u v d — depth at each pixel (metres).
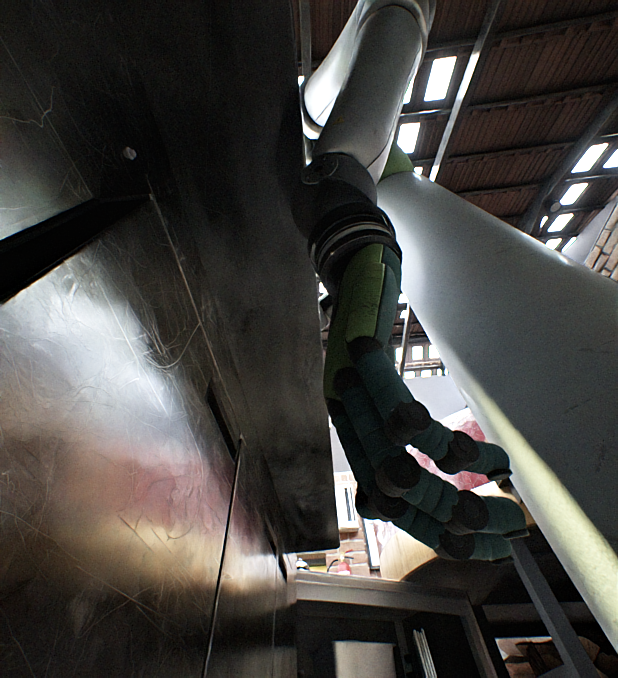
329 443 0.799
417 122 2.206
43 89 0.217
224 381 0.541
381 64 0.286
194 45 0.343
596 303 0.212
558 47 1.958
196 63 0.351
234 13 0.331
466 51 1.908
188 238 0.441
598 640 1.608
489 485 1.474
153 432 0.300
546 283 0.241
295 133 0.394
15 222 0.183
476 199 2.848
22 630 0.169
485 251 0.302
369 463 0.145
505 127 2.315
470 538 0.130
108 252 0.260
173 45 0.343
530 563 1.259
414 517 0.134
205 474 0.414
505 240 0.306
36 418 0.182
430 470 1.720
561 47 1.955
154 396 0.308
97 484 0.223
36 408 0.183
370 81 0.278
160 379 0.323
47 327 0.195
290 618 0.953
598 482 0.159
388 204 0.523
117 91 0.305
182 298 0.398
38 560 0.178
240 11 0.330
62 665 0.190
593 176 2.679
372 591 1.441
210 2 0.326
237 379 0.626
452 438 0.116
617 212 2.732
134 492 0.263
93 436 0.223
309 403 0.702
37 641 0.176
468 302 0.279
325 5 1.713
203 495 0.401
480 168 2.581
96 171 0.257
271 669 0.683
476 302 0.271
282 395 0.682
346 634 1.773
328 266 0.209
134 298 0.290
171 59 0.349
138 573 0.260
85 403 0.219
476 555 0.130
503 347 0.231
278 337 0.586
